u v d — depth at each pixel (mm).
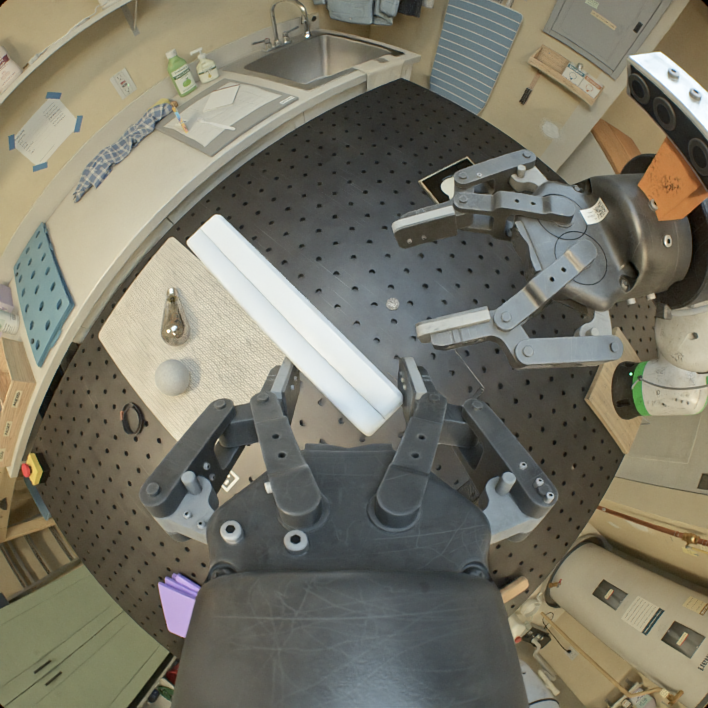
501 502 76
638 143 941
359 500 74
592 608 744
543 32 463
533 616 1156
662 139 740
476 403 111
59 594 551
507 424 510
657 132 736
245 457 489
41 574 656
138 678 477
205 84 658
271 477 71
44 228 540
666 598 394
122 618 771
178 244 553
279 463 79
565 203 106
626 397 461
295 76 884
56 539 919
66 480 451
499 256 568
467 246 569
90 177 540
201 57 539
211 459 93
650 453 746
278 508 63
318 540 62
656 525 519
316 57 846
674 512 454
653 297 98
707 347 117
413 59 714
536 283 111
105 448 475
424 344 531
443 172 565
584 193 108
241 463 487
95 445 474
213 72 627
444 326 131
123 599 401
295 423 502
